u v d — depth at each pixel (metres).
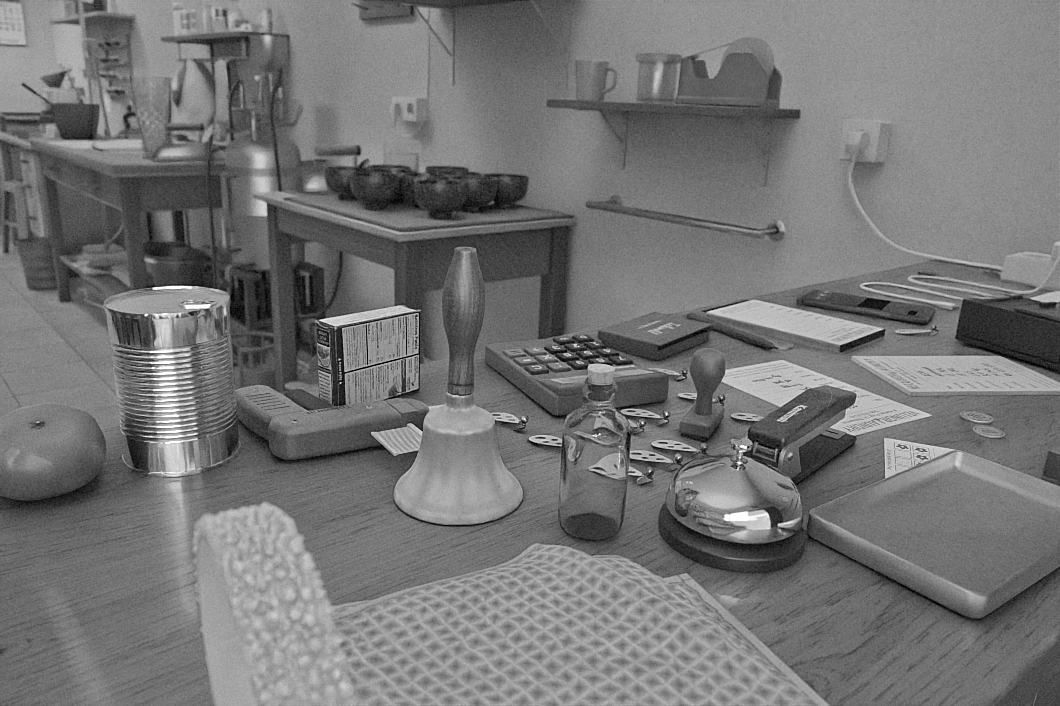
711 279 1.838
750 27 1.660
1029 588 0.447
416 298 1.889
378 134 2.832
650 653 0.349
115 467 0.545
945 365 0.820
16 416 0.498
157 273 3.308
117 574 0.427
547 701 0.319
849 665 0.379
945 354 0.872
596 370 0.458
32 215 4.790
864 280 1.232
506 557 0.457
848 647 0.392
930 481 0.562
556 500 0.524
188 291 0.567
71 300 4.255
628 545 0.474
